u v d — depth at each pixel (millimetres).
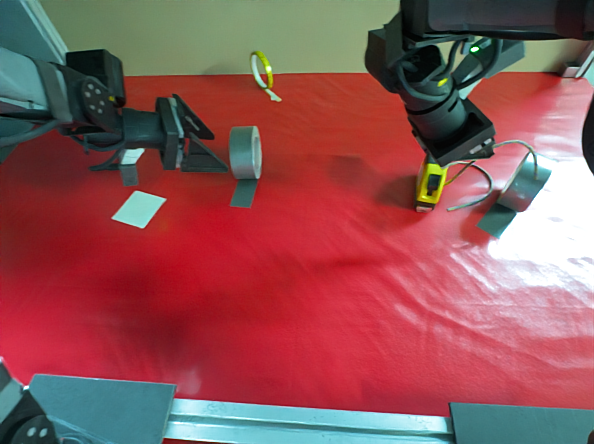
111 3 748
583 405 387
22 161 706
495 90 774
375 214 572
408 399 401
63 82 337
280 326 463
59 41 818
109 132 415
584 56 764
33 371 442
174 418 372
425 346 437
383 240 540
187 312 482
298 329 459
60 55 830
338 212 579
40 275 532
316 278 505
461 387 406
